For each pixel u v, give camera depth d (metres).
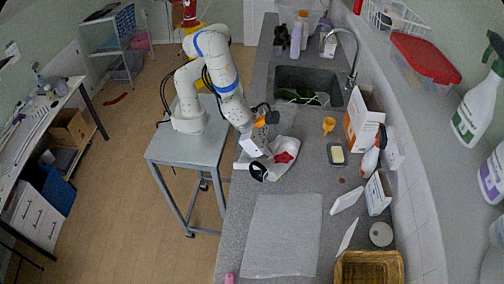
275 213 0.845
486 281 0.172
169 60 3.257
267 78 1.364
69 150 1.868
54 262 1.400
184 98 0.935
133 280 1.427
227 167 2.085
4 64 1.104
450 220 0.269
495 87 0.272
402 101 0.439
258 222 0.820
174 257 1.571
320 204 0.866
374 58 0.554
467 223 0.262
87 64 2.527
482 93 0.298
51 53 1.853
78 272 1.392
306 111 1.192
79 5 2.065
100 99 2.728
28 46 1.494
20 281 1.192
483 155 0.348
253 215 0.842
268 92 1.279
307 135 1.089
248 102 1.230
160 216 1.774
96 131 2.359
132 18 2.414
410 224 0.677
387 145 0.871
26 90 1.603
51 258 1.360
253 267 0.723
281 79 1.542
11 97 1.415
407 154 0.760
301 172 0.962
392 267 0.645
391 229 0.760
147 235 1.665
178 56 3.323
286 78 1.535
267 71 1.417
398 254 0.626
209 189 1.944
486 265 0.187
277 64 1.468
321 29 1.738
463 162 0.337
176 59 3.267
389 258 0.664
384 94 0.978
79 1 2.039
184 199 1.879
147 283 1.426
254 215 0.844
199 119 1.013
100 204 1.803
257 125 0.822
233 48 3.441
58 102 1.506
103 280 1.391
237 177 0.945
